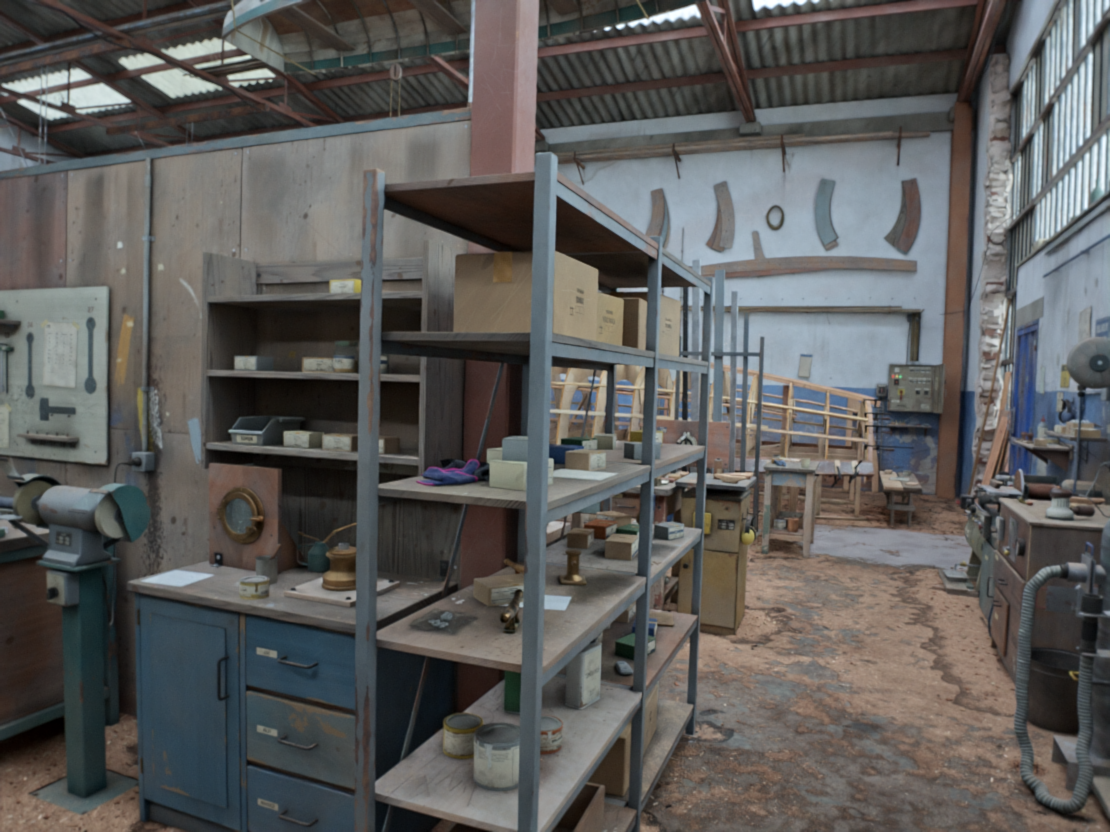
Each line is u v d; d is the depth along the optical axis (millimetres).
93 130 14574
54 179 3222
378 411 1683
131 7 10562
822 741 3183
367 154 2632
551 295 1518
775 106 11534
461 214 1876
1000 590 4191
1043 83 7774
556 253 1759
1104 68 5767
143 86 12773
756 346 11794
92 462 3158
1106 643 2795
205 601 2267
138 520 2476
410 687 2291
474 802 1709
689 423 6729
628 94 11664
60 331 3200
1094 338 4138
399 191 1658
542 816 1661
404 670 2256
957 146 10354
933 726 3339
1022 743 2838
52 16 10903
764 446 9352
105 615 3047
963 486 10386
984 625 4815
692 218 12080
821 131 11277
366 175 1641
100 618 2570
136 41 9193
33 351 3273
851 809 2656
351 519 2710
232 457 2749
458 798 1723
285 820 2166
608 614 1992
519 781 1559
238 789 2277
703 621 4569
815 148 11365
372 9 7154
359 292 2470
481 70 2429
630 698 2314
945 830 2526
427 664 1991
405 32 7247
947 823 2568
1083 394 4191
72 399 3190
